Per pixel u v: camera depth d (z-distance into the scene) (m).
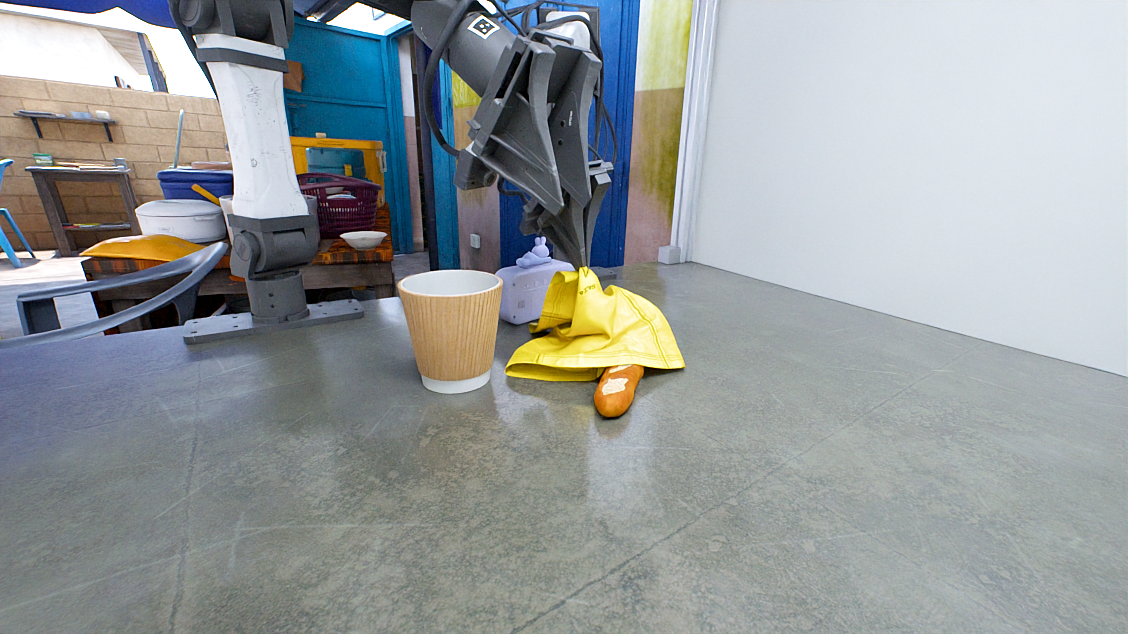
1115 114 0.579
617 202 2.202
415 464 0.377
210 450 0.383
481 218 3.366
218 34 0.500
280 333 0.616
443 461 0.382
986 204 0.681
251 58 0.522
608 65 2.105
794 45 0.865
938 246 0.734
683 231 1.100
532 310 0.692
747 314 0.775
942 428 0.463
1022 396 0.537
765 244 0.977
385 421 0.433
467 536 0.309
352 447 0.394
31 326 1.412
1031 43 0.624
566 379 0.526
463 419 0.442
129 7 3.509
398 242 4.821
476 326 0.465
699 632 0.254
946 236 0.724
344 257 1.782
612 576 0.285
